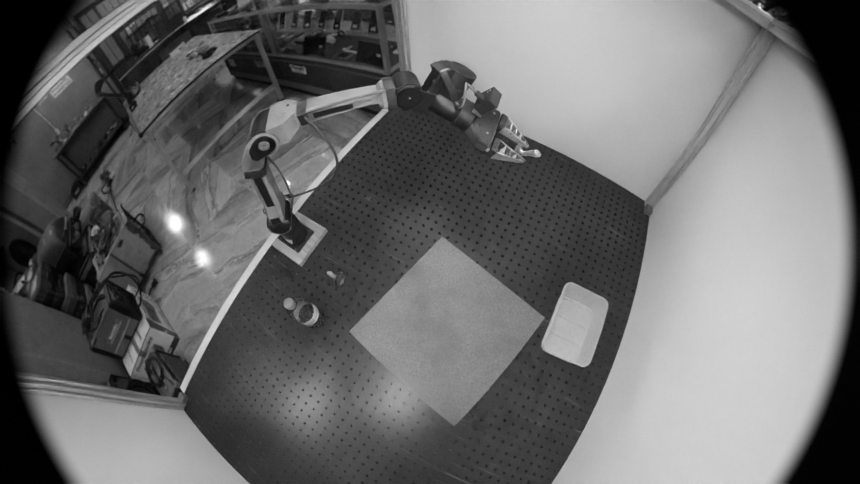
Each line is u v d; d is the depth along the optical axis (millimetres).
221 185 1930
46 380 169
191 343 1420
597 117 756
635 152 758
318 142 2026
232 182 1931
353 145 1010
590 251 808
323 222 879
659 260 662
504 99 912
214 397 650
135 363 1044
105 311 869
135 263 1415
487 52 782
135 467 247
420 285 785
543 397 649
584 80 680
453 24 744
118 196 2085
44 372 509
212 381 671
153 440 371
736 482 108
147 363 1010
